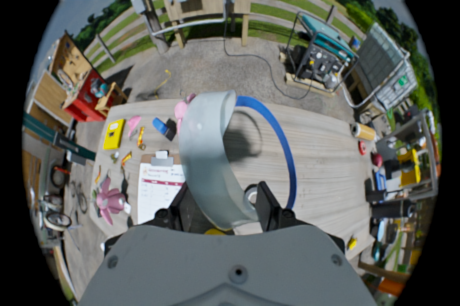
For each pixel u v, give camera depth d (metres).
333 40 0.752
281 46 1.967
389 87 0.619
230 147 0.366
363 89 1.261
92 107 1.028
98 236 0.821
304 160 0.351
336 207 0.294
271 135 0.378
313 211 0.299
